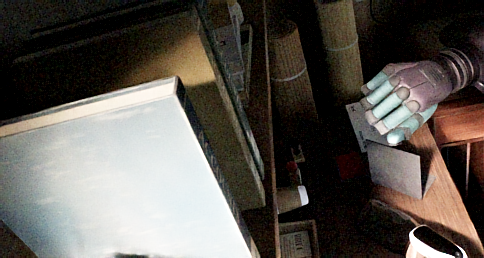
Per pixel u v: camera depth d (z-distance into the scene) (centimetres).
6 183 31.6
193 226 34.9
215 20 72.1
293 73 134.2
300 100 140.6
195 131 29.2
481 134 135.3
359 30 166.2
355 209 103.5
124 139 29.1
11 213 33.6
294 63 132.5
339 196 107.5
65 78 38.2
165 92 28.0
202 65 37.3
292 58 131.3
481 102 127.8
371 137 118.4
